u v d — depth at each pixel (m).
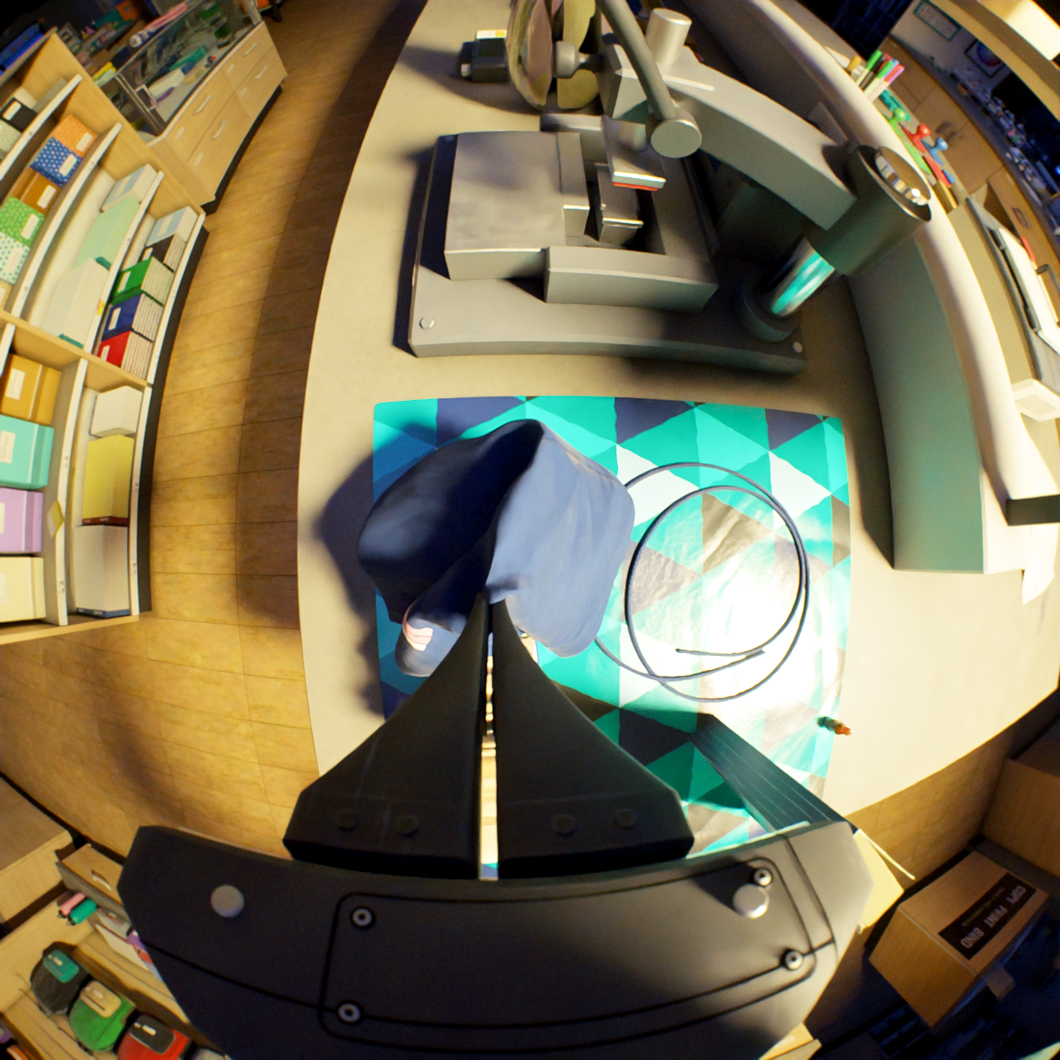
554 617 0.194
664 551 0.308
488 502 0.195
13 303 0.386
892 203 0.115
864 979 1.209
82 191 0.522
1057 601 0.341
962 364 0.209
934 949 0.722
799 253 0.201
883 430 0.321
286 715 1.154
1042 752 1.083
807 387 0.320
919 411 0.268
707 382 0.315
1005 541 0.206
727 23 0.291
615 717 0.302
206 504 1.163
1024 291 0.219
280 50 1.239
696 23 0.349
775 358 0.290
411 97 0.315
